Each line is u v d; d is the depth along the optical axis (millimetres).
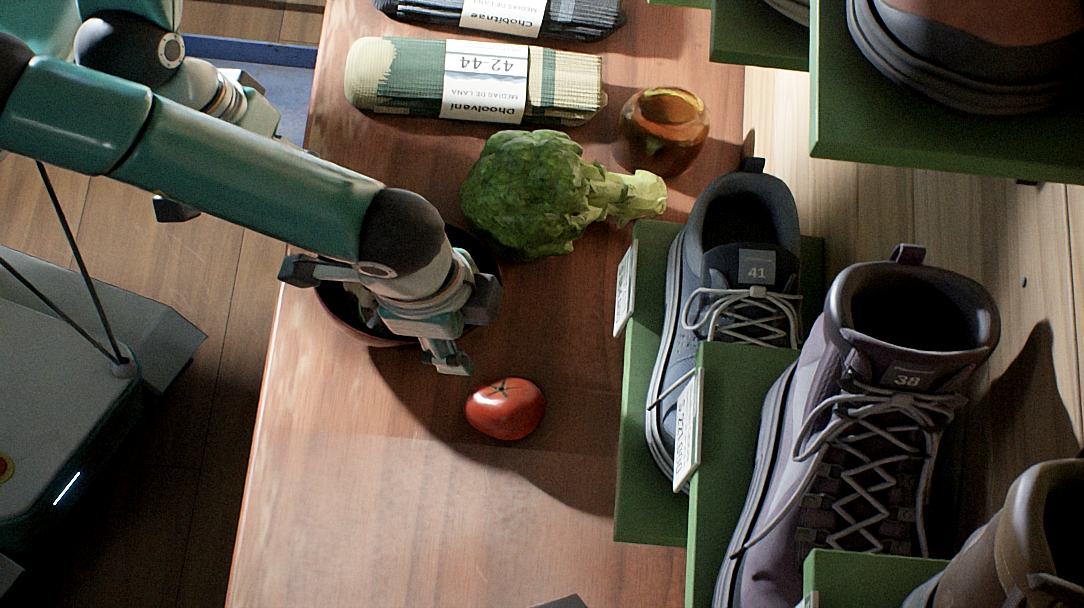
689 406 1446
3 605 2776
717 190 1754
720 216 1813
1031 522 880
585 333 2156
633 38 2364
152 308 2853
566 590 2006
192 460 2915
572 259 2201
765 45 1606
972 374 1396
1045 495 895
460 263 1764
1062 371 1233
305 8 3347
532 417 2044
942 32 1195
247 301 3056
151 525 2858
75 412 2689
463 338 2138
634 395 1757
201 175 1605
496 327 2149
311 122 2256
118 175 1602
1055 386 1241
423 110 2259
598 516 2050
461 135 2269
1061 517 973
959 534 1370
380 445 2064
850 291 1276
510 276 2182
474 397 2051
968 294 1294
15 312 2754
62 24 2107
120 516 2860
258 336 3028
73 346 2738
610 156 2276
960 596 940
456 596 1990
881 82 1241
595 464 2079
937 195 1540
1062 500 947
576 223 2117
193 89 1762
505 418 2035
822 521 1300
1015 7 1196
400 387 2100
